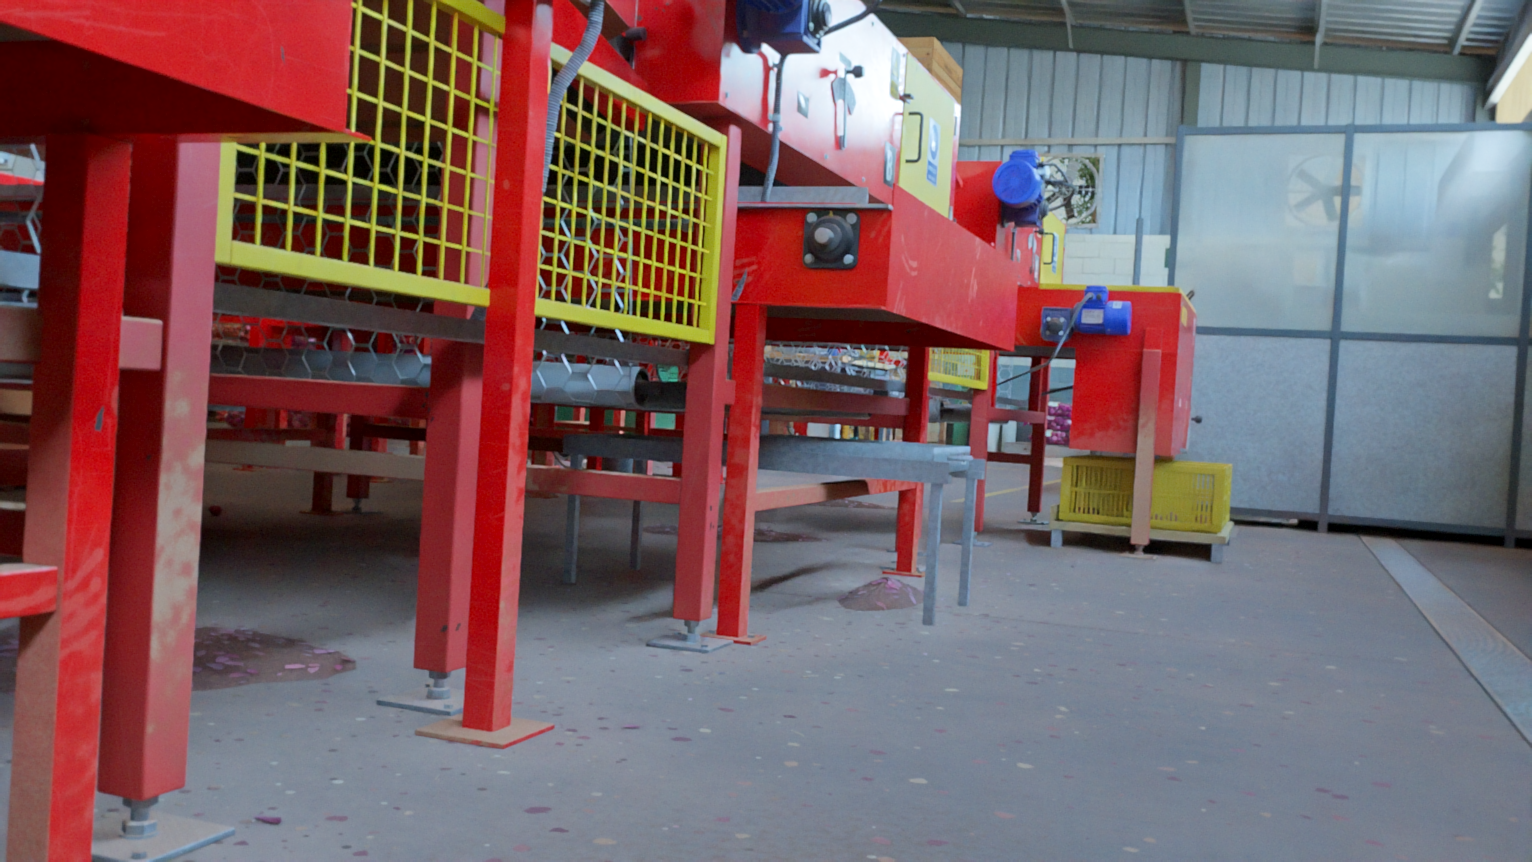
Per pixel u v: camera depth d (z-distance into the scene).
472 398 2.067
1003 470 13.088
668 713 2.106
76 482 1.216
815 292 2.752
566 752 1.841
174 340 1.359
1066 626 3.267
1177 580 4.422
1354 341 7.061
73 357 1.207
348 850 1.408
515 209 1.886
